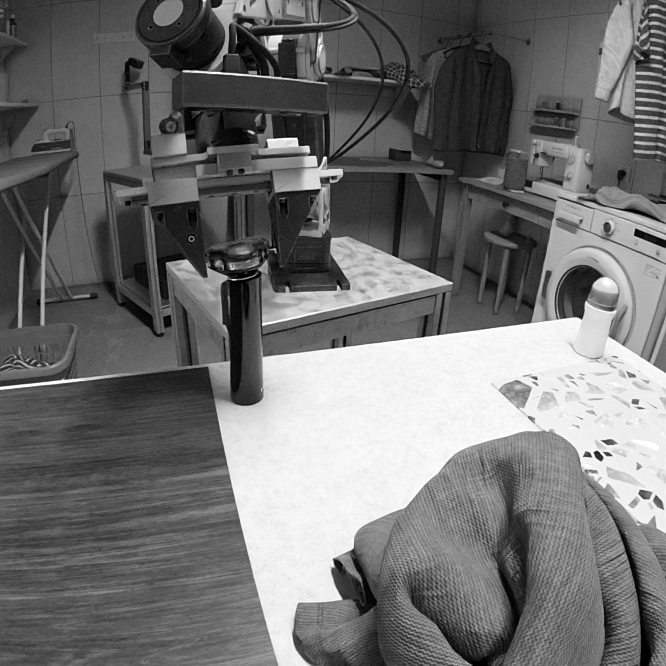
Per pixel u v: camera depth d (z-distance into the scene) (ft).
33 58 7.144
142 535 0.981
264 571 0.935
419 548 0.649
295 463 1.258
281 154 1.293
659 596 0.523
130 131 8.482
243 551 0.972
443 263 11.734
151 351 7.030
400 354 1.844
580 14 6.741
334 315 2.341
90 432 1.294
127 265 9.657
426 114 9.368
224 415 1.436
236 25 1.022
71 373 5.464
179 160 1.198
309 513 1.097
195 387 1.554
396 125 10.219
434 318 2.786
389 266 2.967
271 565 0.951
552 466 0.667
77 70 7.577
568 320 2.234
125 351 6.983
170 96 8.443
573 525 0.566
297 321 2.228
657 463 1.235
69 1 6.893
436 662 0.548
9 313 7.630
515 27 8.428
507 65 8.487
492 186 7.911
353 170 8.239
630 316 4.834
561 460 0.685
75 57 7.448
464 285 10.343
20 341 5.667
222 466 1.219
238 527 1.034
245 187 1.306
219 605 0.840
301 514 1.092
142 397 1.479
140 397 1.478
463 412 1.503
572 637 0.470
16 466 1.121
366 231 11.175
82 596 0.808
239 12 1.096
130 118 8.368
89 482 1.111
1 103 5.577
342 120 9.793
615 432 1.386
